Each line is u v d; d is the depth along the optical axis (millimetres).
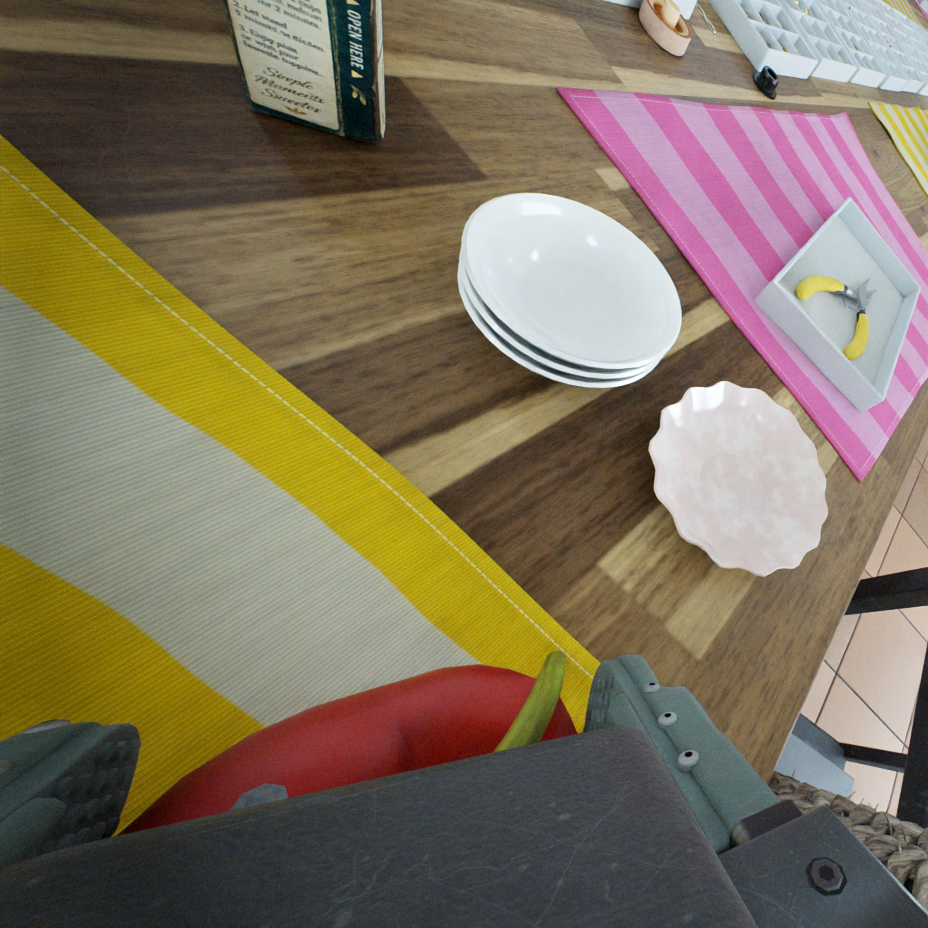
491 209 163
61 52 131
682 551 207
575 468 187
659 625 187
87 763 62
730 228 321
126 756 69
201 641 110
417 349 165
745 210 343
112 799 68
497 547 159
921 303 519
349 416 145
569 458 187
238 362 131
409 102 196
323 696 119
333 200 164
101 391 113
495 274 165
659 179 287
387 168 180
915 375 438
